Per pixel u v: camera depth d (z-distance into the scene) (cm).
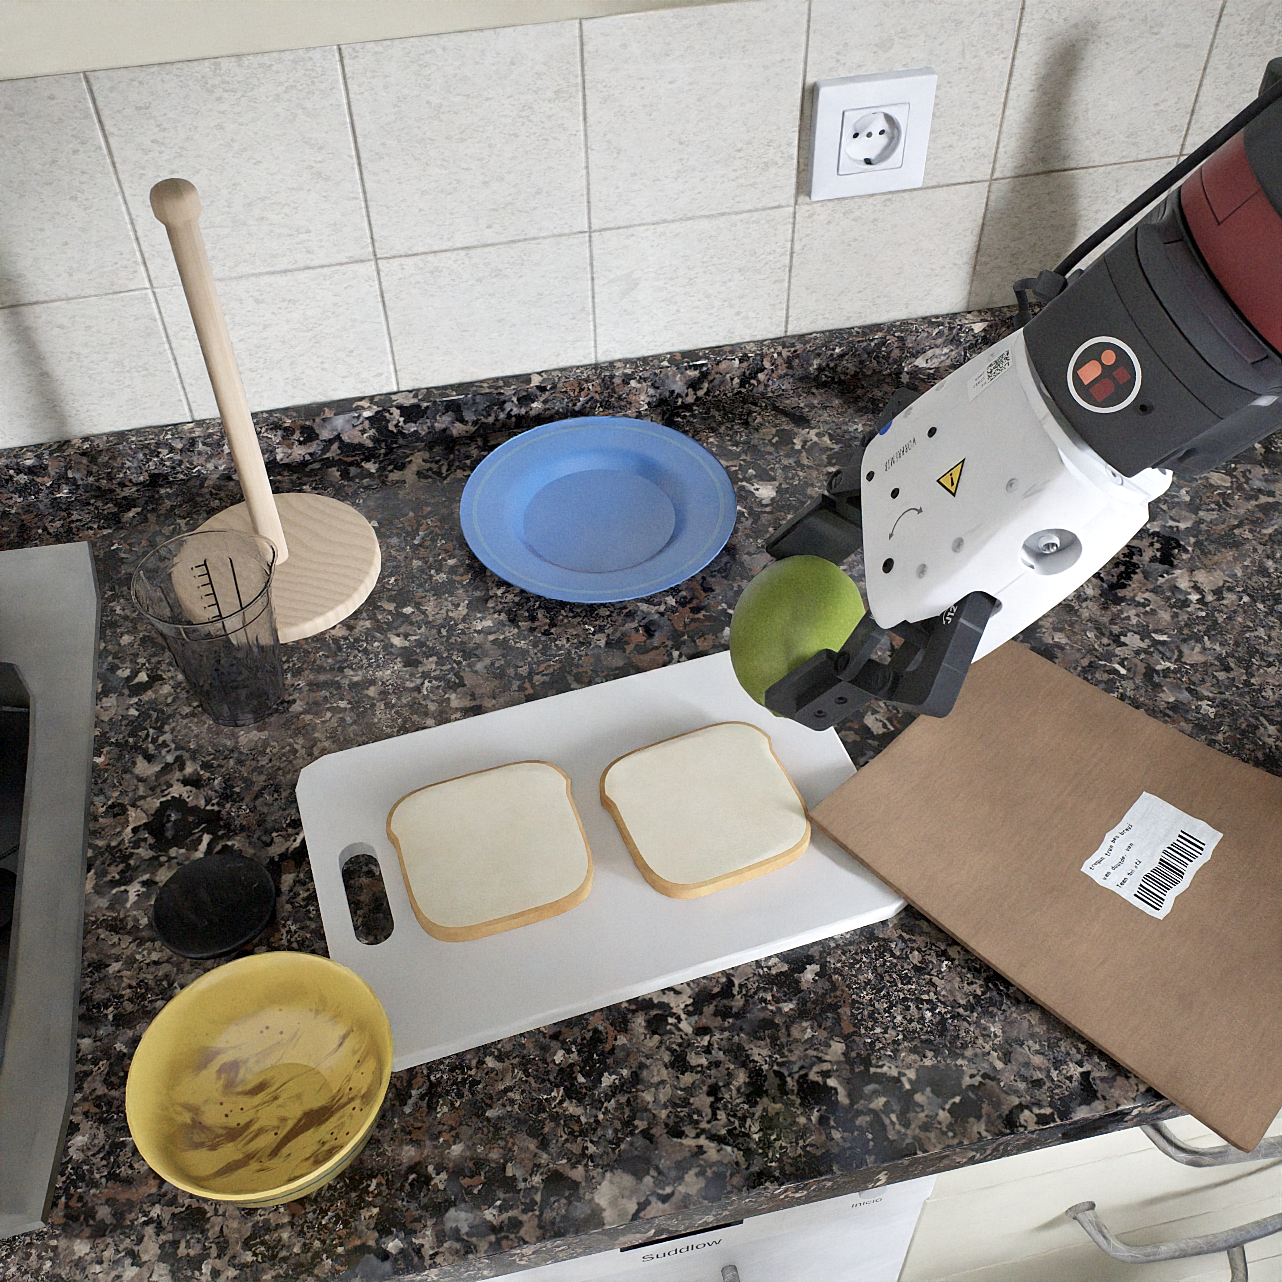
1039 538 48.6
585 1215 67.5
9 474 100.8
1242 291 41.6
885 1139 69.9
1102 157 104.2
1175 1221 100.7
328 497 101.3
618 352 107.2
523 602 95.5
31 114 85.1
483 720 86.9
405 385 105.0
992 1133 70.1
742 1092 71.6
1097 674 90.6
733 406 109.8
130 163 88.6
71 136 86.6
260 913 77.9
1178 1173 92.9
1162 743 86.0
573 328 104.7
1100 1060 72.6
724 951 75.8
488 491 100.6
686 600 95.5
